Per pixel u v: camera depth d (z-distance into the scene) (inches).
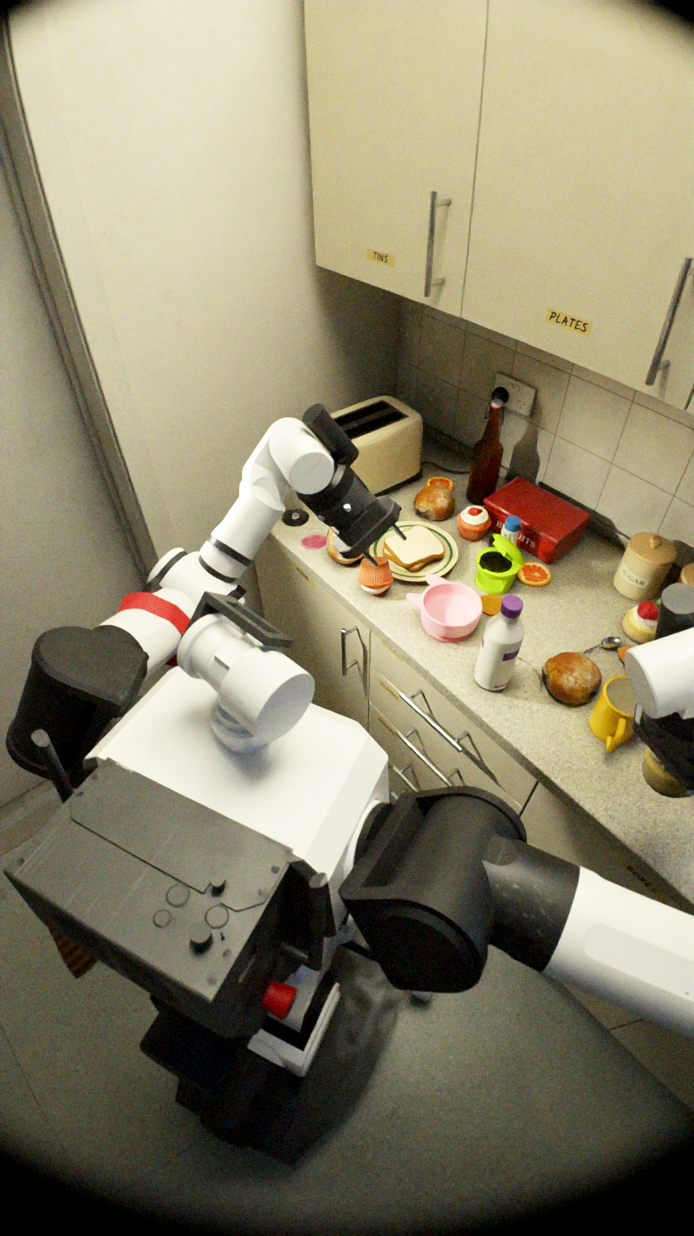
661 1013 14.84
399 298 58.81
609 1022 48.33
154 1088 50.71
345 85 35.99
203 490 56.72
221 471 56.83
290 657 70.46
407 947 16.21
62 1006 55.77
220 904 16.40
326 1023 45.27
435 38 29.37
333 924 19.41
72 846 17.50
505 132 29.61
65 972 58.19
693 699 18.53
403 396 65.83
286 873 17.47
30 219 38.07
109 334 41.95
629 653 19.82
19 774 70.34
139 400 47.15
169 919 15.91
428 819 19.73
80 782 24.26
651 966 15.08
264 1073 41.68
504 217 32.53
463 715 43.32
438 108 31.87
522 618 45.85
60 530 55.90
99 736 22.45
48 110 31.00
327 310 54.03
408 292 41.52
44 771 23.94
